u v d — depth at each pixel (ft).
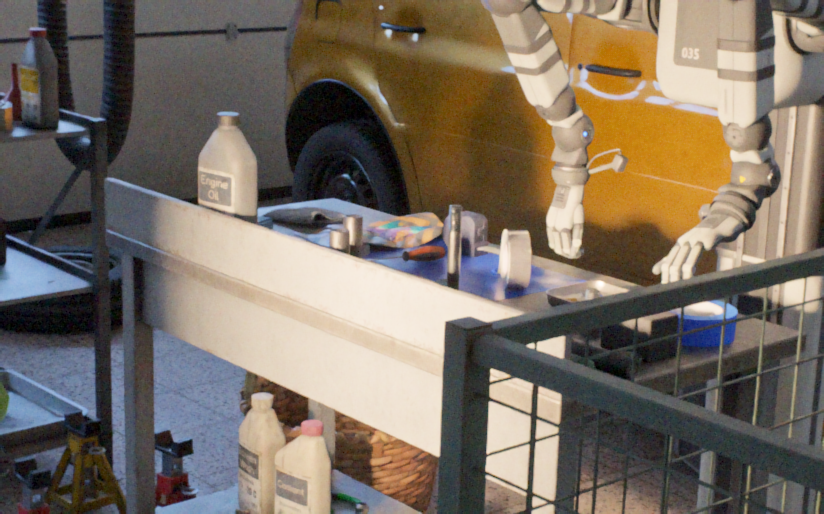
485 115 14.183
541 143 13.667
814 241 8.269
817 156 8.146
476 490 4.751
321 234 8.447
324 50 16.010
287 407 11.751
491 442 6.382
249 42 22.205
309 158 16.514
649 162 12.707
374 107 15.349
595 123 13.118
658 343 6.389
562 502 6.100
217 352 7.978
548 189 13.721
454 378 4.653
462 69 14.354
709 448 3.927
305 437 8.454
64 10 13.373
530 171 13.848
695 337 6.620
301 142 17.091
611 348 6.513
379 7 15.293
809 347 8.382
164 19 21.189
